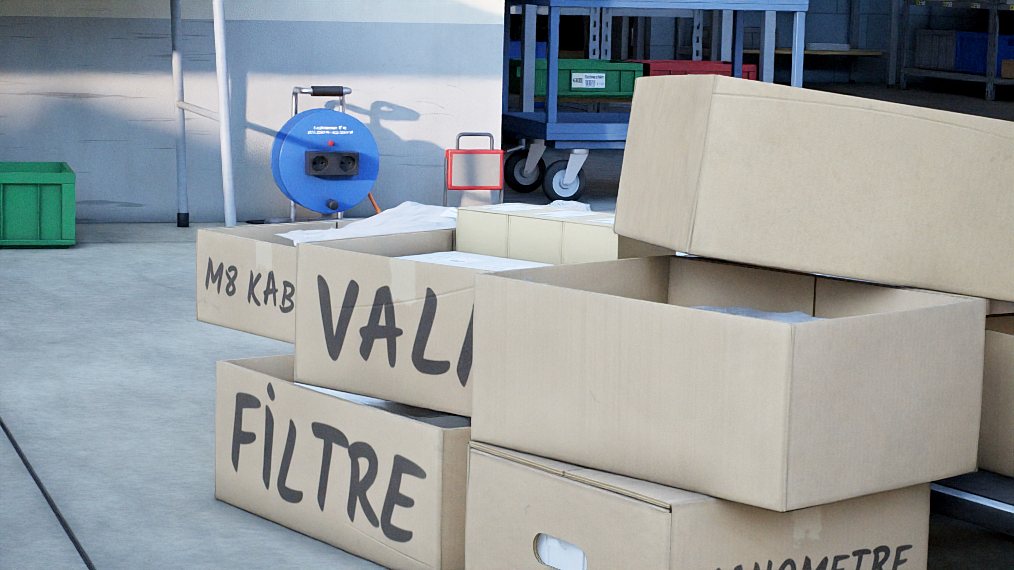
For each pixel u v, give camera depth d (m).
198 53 6.015
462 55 6.226
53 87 5.917
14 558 2.687
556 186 6.704
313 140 5.927
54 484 3.062
